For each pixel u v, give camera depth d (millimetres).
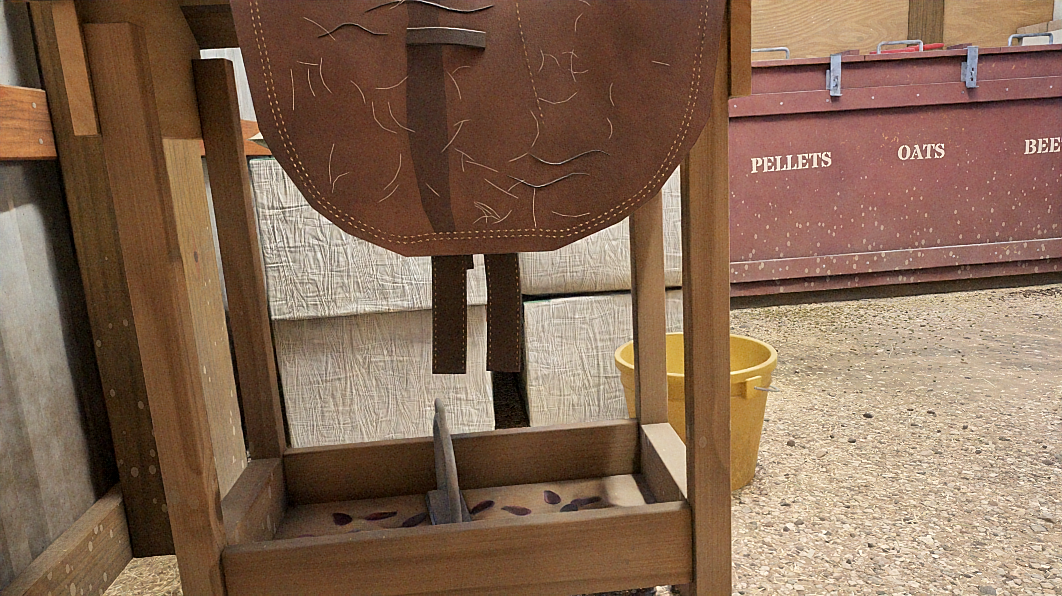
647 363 912
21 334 947
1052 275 2517
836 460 1298
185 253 1042
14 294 940
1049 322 2072
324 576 691
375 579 696
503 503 889
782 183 2347
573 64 524
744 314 2355
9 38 975
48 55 961
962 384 1628
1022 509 1096
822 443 1372
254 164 1271
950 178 2389
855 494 1174
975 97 2323
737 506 1159
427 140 517
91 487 1084
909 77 2312
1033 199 2425
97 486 1107
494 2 522
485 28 521
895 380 1681
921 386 1630
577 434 929
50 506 981
